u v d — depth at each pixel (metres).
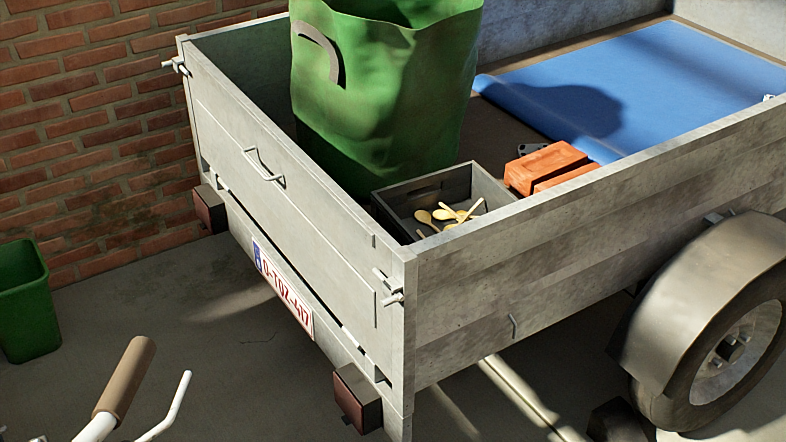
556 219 1.617
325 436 2.166
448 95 2.042
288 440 2.156
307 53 1.965
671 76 2.688
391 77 1.883
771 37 2.800
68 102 2.354
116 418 0.821
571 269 1.757
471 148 2.345
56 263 2.602
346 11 2.239
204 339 2.457
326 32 1.902
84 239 2.613
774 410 2.228
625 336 1.895
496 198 2.007
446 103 2.058
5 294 2.201
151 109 2.504
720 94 2.586
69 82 2.318
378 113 1.937
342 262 1.643
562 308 1.810
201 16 2.435
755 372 2.149
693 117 2.466
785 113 1.902
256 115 1.823
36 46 2.219
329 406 2.248
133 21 2.329
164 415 2.225
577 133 2.330
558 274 1.741
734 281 1.785
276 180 1.846
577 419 2.206
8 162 2.347
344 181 2.093
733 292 1.772
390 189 1.977
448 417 2.215
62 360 2.391
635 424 2.107
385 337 1.594
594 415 2.103
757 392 2.279
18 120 2.296
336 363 1.902
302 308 1.973
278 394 2.283
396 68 1.878
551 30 2.876
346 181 2.091
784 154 2.034
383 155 2.039
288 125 2.456
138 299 2.602
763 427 2.182
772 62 2.763
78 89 2.344
